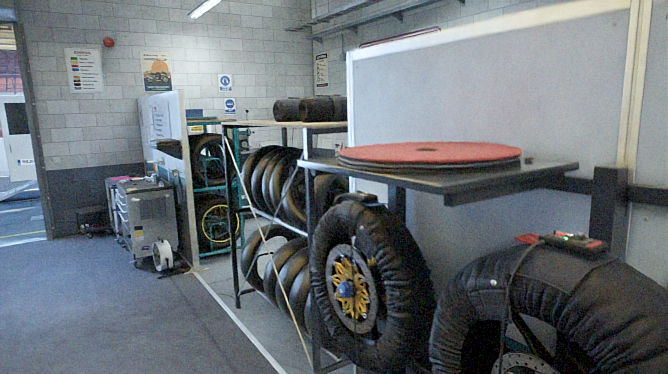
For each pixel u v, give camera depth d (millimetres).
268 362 3023
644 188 920
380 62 1646
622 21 940
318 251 1683
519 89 1168
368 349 1476
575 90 1043
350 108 1852
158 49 6721
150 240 4900
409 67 1516
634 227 970
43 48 5934
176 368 2986
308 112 2673
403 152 1084
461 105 1342
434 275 1539
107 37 6279
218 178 5174
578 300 780
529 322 1232
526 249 917
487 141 1277
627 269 830
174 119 4693
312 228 2478
